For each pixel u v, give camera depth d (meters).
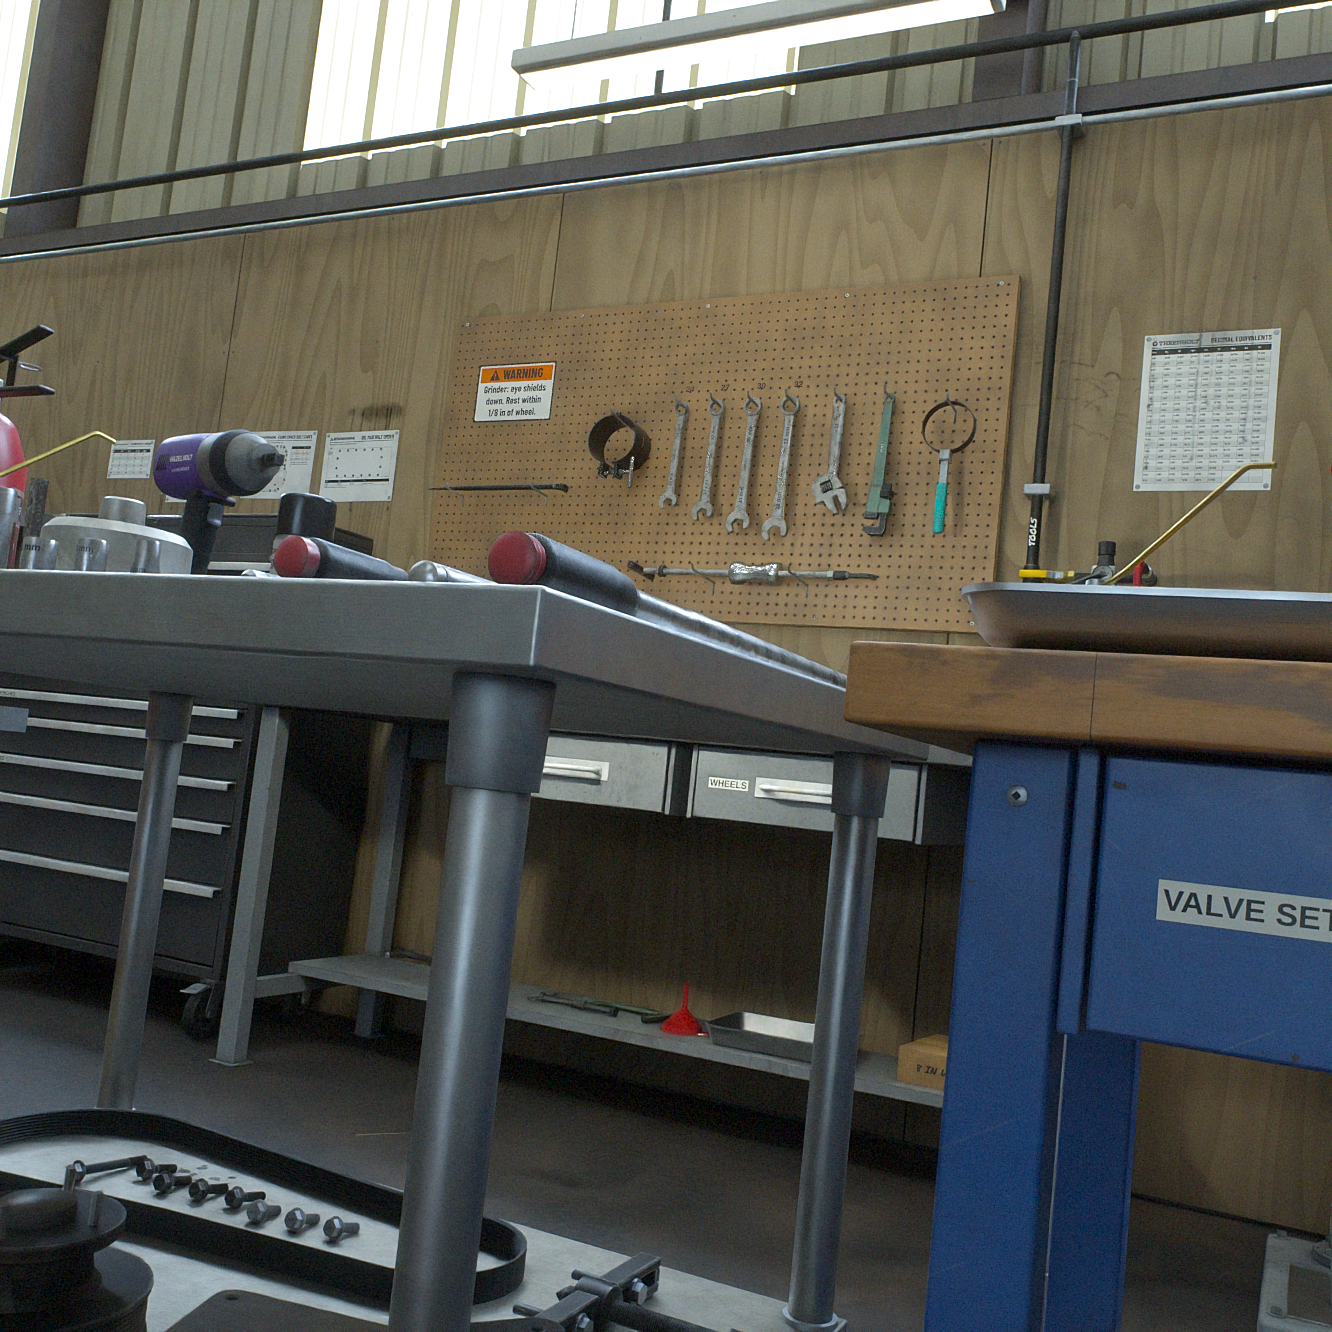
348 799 3.622
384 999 3.597
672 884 3.257
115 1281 0.922
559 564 0.672
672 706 0.766
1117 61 3.223
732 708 0.810
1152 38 3.192
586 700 0.798
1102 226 2.987
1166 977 0.636
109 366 4.412
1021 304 3.048
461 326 3.736
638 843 3.313
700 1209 2.350
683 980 3.212
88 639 0.739
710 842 3.226
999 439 3.004
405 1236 0.633
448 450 3.702
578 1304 1.065
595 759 2.674
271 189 4.466
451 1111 0.633
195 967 3.265
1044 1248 0.693
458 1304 0.631
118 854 3.432
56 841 3.540
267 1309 0.868
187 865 3.320
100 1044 3.095
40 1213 0.887
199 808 3.326
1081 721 0.639
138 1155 1.422
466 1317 0.637
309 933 3.511
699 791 2.563
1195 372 2.856
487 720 0.644
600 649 0.658
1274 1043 0.612
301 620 0.670
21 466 1.219
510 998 3.056
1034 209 3.062
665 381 3.416
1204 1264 2.338
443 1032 0.637
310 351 4.016
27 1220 0.883
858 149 3.220
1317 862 0.613
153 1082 2.812
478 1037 0.638
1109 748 0.685
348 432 3.907
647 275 3.512
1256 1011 0.617
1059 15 3.308
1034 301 3.035
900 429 3.113
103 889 3.440
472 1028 0.637
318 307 4.024
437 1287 0.626
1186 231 2.903
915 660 0.680
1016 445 3.012
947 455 2.992
